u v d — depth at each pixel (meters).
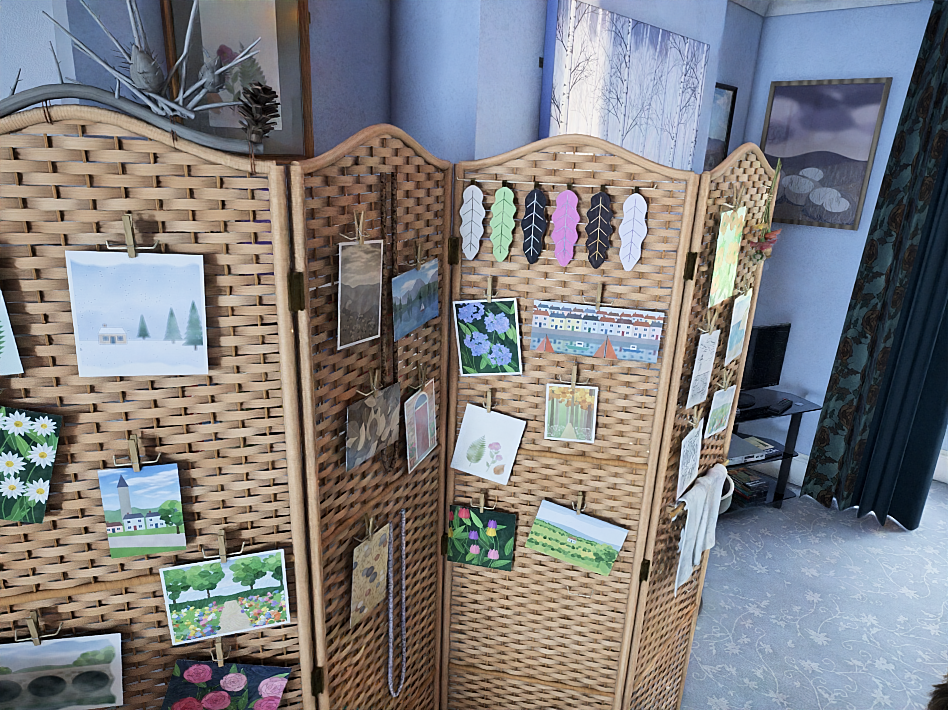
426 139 1.635
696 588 1.655
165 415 0.792
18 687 0.831
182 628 0.878
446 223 1.122
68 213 0.693
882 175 3.051
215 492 0.844
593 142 1.047
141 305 0.729
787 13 3.174
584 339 1.146
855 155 3.094
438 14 1.518
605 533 1.261
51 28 0.809
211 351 0.783
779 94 3.266
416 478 1.193
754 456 3.154
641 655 1.420
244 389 0.815
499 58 1.513
